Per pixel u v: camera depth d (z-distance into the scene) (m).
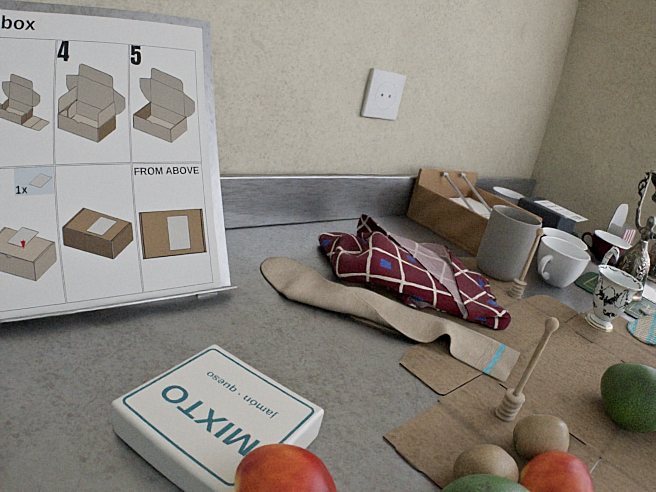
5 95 0.358
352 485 0.300
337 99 0.733
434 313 0.561
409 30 0.762
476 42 0.887
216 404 0.305
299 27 0.632
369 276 0.562
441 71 0.858
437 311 0.568
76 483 0.241
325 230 0.746
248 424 0.295
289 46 0.636
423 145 0.918
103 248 0.421
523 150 1.198
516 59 1.003
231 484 0.246
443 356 0.476
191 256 0.482
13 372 0.307
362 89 0.756
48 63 0.385
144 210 0.451
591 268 0.878
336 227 0.769
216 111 0.612
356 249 0.633
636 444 0.376
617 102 1.059
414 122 0.872
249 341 0.435
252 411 0.308
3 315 0.352
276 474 0.227
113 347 0.375
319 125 0.734
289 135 0.706
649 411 0.359
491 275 0.697
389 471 0.319
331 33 0.669
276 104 0.667
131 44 0.443
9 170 0.362
